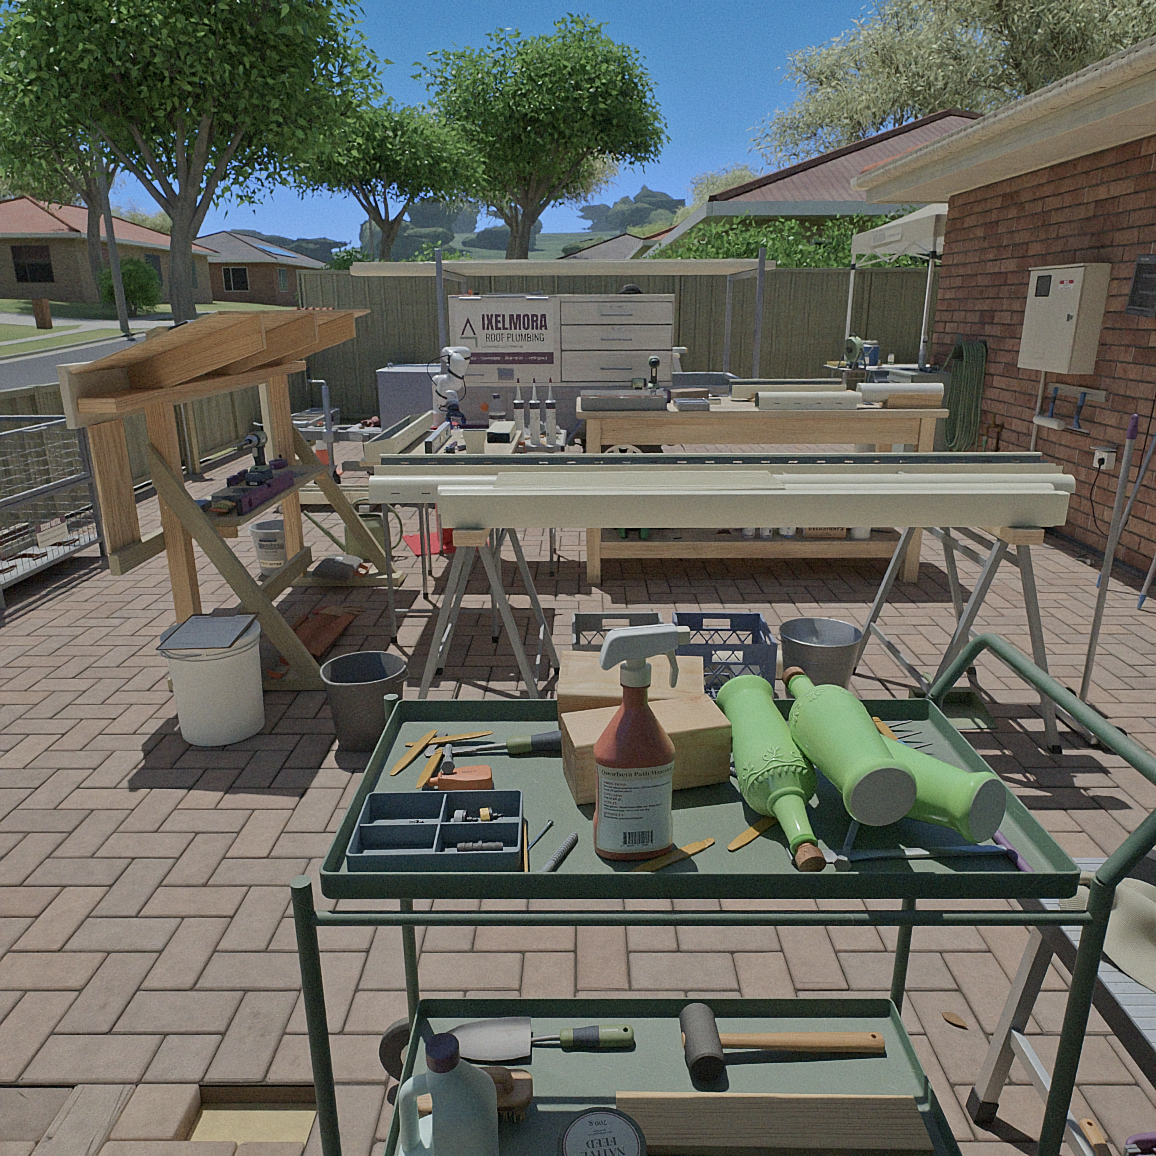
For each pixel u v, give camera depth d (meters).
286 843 2.325
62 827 2.401
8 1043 1.696
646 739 0.952
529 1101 1.291
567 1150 1.136
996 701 3.144
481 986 1.832
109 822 2.424
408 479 2.851
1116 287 4.768
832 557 4.473
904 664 2.961
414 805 1.072
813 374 10.832
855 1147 1.240
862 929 1.996
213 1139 1.552
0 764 2.735
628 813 0.971
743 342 10.698
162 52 11.400
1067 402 5.252
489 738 1.274
